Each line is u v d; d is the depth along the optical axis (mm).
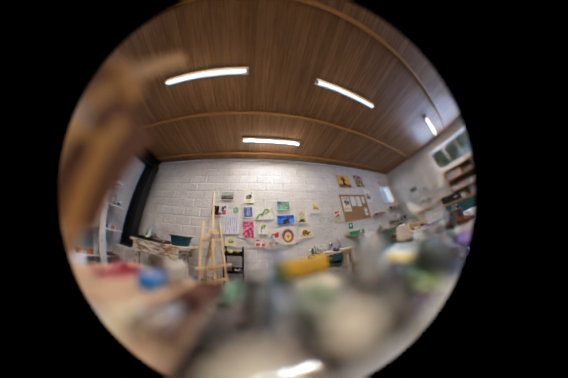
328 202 2412
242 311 178
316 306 172
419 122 1012
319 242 2004
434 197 1347
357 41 433
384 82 751
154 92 872
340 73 875
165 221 1828
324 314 172
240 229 1986
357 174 2958
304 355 80
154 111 1140
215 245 1806
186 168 2422
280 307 206
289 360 74
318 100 1321
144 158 1827
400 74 523
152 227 1717
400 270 237
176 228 1814
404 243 503
